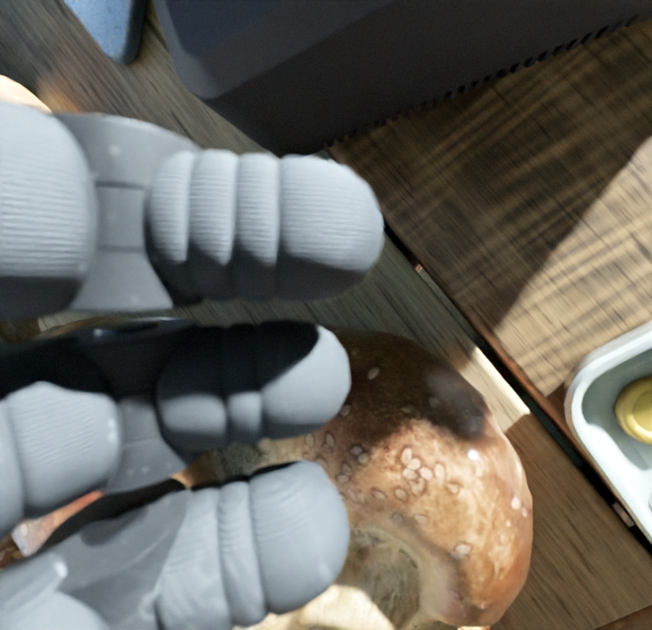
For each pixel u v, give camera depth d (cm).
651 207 10.2
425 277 84.8
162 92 13.1
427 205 11.6
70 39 13.7
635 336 9.5
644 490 10.5
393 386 8.0
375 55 7.0
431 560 7.6
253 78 6.6
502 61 8.9
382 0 5.7
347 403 7.9
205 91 6.8
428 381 8.2
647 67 9.8
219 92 6.8
